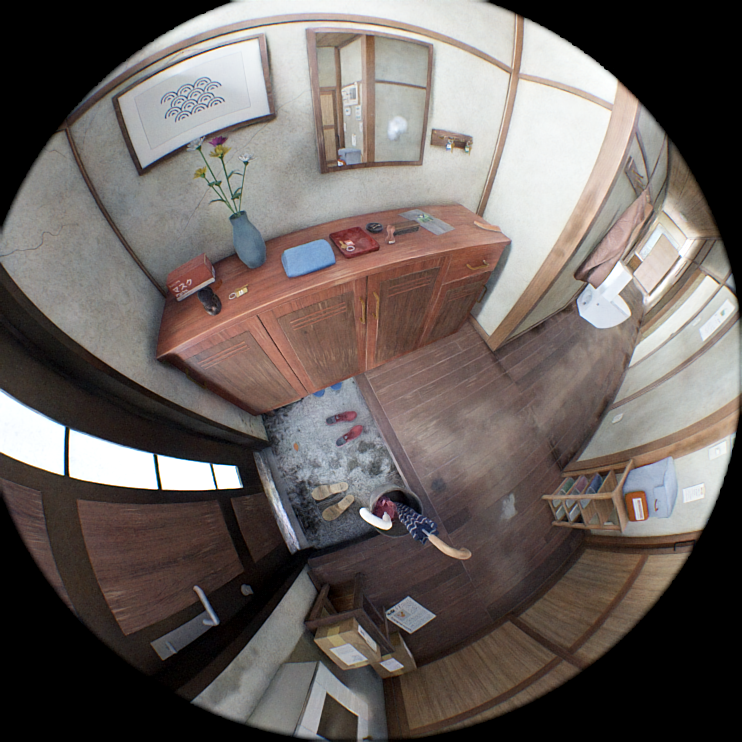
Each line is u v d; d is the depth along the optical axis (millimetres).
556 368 1420
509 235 961
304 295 630
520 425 1231
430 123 518
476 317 1561
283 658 227
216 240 656
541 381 1373
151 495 377
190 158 356
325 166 587
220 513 643
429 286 877
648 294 2291
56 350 165
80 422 228
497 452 1162
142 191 336
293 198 666
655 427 433
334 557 913
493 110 443
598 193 359
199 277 614
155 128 192
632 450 518
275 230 749
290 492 1246
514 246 968
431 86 357
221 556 488
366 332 995
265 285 629
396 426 1277
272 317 664
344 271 643
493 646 351
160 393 538
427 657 471
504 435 1209
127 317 443
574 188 458
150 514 331
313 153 538
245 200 587
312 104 367
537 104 288
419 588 793
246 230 550
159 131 210
